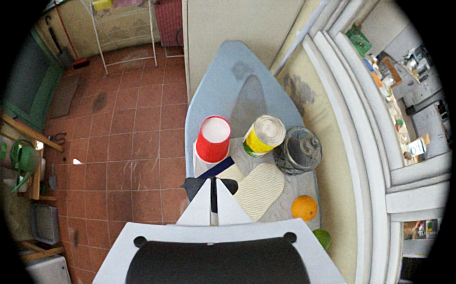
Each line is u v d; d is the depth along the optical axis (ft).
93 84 4.473
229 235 0.211
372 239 0.914
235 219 0.324
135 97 4.533
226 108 1.509
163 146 4.239
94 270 2.910
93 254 3.064
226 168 1.334
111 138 4.076
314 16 1.150
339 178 1.364
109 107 4.323
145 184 3.895
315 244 0.178
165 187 3.954
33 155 2.353
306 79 1.734
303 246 0.179
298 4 1.354
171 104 4.624
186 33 1.785
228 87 1.583
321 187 1.645
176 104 4.637
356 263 0.979
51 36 2.770
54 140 3.699
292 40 1.821
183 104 4.666
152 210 3.742
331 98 1.300
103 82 4.544
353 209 1.153
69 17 2.684
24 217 2.341
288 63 2.052
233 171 1.335
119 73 4.728
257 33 1.877
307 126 1.858
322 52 1.415
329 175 1.514
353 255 1.044
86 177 3.645
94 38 4.125
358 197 1.039
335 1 0.937
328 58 1.353
